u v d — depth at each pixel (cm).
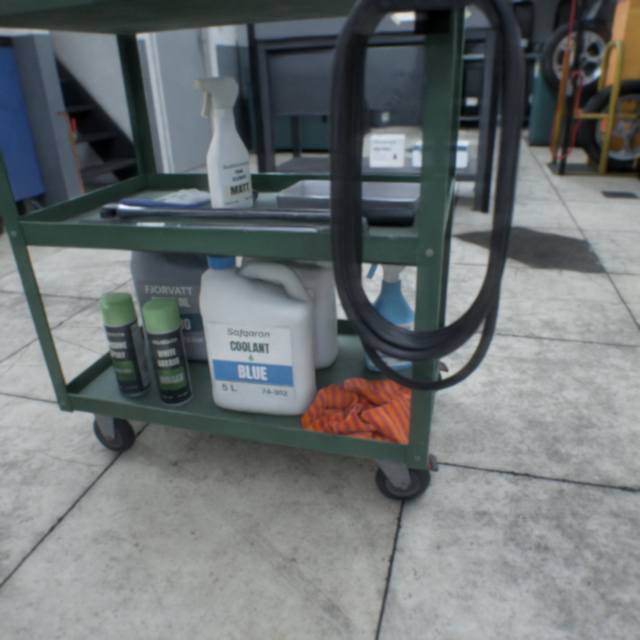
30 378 139.9
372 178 109.0
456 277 194.1
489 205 291.4
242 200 100.4
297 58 275.6
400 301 105.1
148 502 97.0
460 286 186.1
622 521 87.7
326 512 93.3
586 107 363.0
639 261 202.4
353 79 58.4
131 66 113.0
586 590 76.3
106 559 85.4
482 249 222.3
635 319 157.0
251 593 78.9
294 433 88.4
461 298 176.5
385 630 72.6
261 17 91.6
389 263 70.8
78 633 73.4
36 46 266.6
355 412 89.9
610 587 76.5
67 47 366.6
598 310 163.7
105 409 99.2
